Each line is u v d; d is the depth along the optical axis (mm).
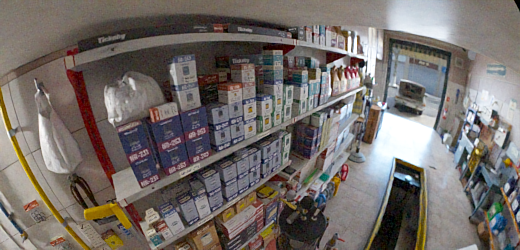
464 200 1555
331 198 2372
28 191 352
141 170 527
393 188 3235
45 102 358
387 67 4990
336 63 1821
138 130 477
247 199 1104
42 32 167
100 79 494
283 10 505
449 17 152
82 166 533
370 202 2173
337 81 1533
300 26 826
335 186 2329
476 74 1830
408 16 279
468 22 110
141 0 270
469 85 2343
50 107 379
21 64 225
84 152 528
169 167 602
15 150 276
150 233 624
